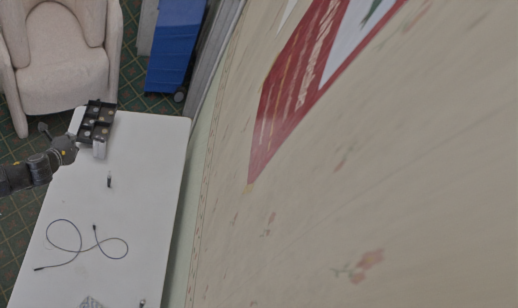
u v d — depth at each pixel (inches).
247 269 19.15
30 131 97.66
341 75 16.43
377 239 10.70
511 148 9.48
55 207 50.01
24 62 81.03
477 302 8.55
